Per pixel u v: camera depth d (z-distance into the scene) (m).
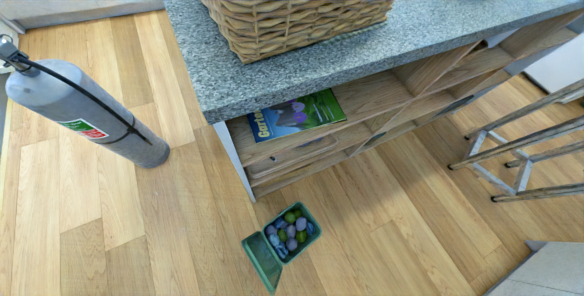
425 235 1.075
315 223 0.884
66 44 1.406
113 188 1.021
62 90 0.561
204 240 0.959
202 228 0.981
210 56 0.244
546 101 0.985
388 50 0.284
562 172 1.351
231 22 0.196
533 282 0.840
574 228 1.180
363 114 0.559
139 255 0.907
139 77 1.344
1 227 0.901
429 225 1.101
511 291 0.849
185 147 1.158
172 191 1.043
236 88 0.226
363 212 1.096
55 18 1.448
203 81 0.226
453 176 1.253
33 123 1.129
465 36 0.327
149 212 0.989
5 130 1.094
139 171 1.071
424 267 1.005
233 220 1.012
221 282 0.894
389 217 1.098
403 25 0.315
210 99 0.216
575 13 0.603
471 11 0.356
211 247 0.949
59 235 0.910
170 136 1.178
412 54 0.301
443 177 1.242
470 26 0.334
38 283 0.830
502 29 0.371
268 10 0.185
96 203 0.982
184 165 1.110
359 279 0.953
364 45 0.283
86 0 1.394
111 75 1.328
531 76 1.708
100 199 0.993
